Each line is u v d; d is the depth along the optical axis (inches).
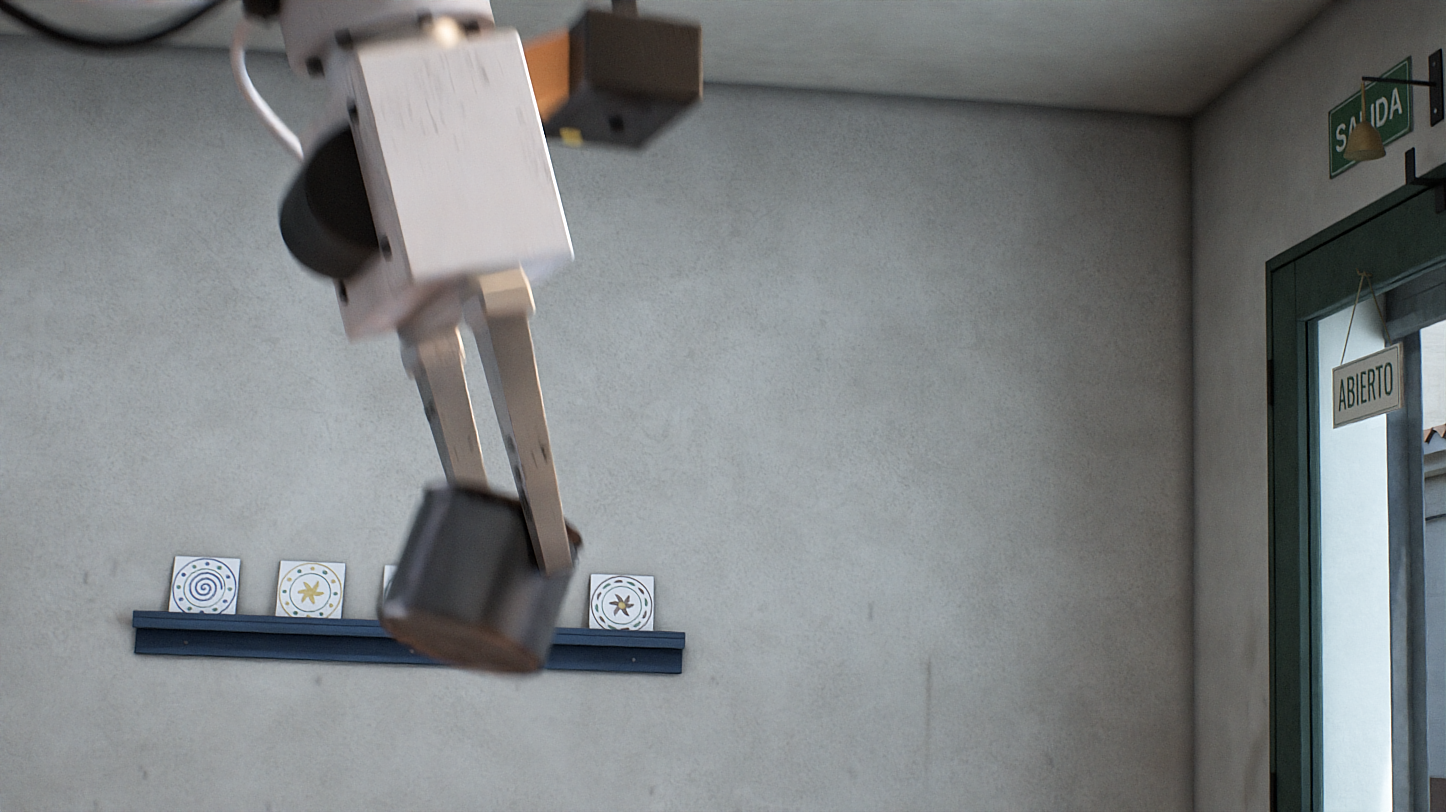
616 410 155.63
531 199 25.25
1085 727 156.48
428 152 24.79
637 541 154.24
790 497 156.32
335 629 147.88
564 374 155.55
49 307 151.24
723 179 159.65
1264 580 144.59
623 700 152.21
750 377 157.41
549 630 25.49
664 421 155.98
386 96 24.69
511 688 151.27
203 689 148.33
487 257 24.86
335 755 148.82
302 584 149.71
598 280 157.06
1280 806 139.47
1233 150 155.43
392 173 24.54
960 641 156.27
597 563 153.58
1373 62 130.25
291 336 153.28
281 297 153.64
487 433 154.06
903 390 158.84
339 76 26.16
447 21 26.44
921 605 156.32
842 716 154.17
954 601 156.71
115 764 146.67
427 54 25.01
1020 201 162.59
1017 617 157.16
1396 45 126.87
